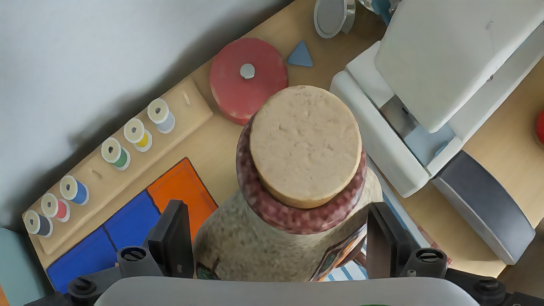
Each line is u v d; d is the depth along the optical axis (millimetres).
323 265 159
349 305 88
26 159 407
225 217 142
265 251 134
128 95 532
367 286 99
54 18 328
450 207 588
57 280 402
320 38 648
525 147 653
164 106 496
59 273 408
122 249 108
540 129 639
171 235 123
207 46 617
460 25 372
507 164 634
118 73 481
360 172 110
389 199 573
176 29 523
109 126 540
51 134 430
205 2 534
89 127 498
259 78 559
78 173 463
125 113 555
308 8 664
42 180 465
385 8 468
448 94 383
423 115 438
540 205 618
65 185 416
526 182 629
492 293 116
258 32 629
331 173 96
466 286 121
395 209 569
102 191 466
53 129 428
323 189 94
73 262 422
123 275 98
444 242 565
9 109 333
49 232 413
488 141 643
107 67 454
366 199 166
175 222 133
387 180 585
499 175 624
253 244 136
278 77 568
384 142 525
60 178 506
